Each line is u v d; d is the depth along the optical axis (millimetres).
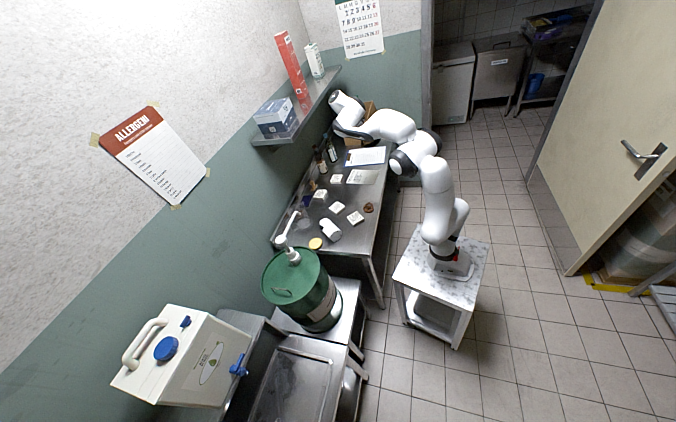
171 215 869
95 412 679
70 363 630
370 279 1485
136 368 670
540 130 2833
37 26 566
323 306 1130
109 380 708
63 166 611
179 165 889
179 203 896
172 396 640
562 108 1723
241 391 1045
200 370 717
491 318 1654
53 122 593
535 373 1411
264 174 1354
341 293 1411
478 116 3333
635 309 1500
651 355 1346
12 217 537
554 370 1400
